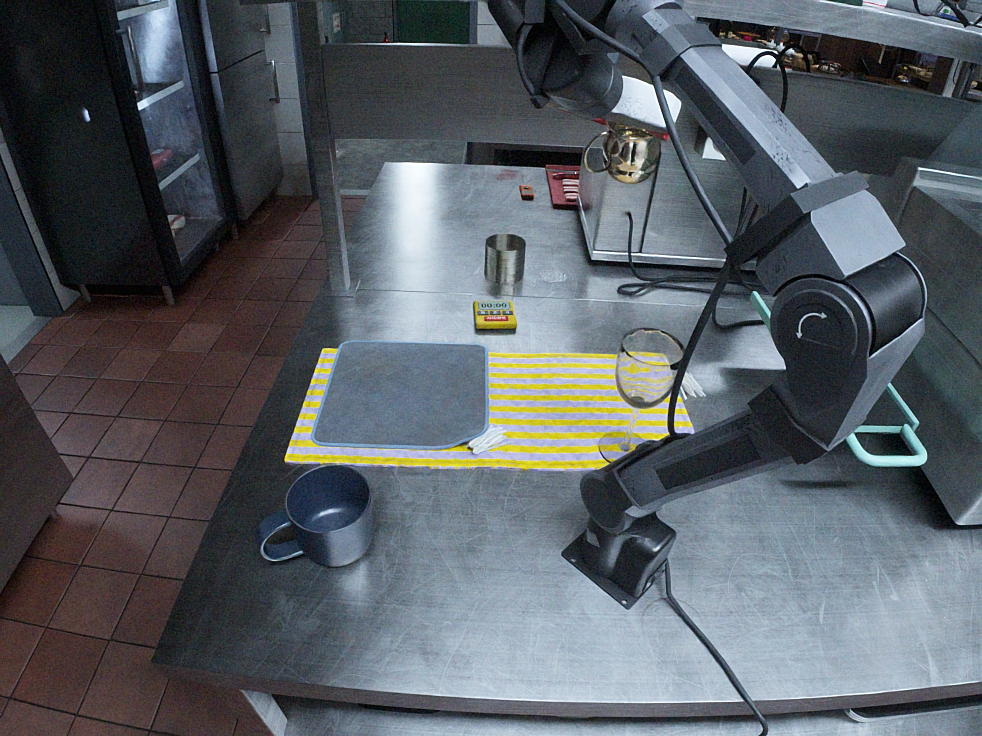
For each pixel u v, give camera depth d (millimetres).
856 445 623
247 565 600
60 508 1635
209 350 2285
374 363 869
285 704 779
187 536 1589
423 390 823
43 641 1300
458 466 716
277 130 3291
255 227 3189
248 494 676
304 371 861
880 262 295
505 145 2801
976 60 558
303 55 782
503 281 1066
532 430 768
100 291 2638
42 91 1888
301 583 586
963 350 626
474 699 502
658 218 1050
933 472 665
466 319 978
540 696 501
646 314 1004
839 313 275
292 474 703
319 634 543
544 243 1210
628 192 1022
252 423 1963
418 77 802
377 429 759
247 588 578
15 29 1739
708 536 642
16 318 2448
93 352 2256
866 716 727
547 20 406
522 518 661
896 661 512
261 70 2957
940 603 560
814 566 607
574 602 577
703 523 656
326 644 535
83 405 2003
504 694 502
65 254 2340
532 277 1095
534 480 706
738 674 514
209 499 1699
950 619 544
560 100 447
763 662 522
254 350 2290
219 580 583
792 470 721
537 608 572
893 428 652
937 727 729
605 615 566
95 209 2199
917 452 618
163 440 1884
